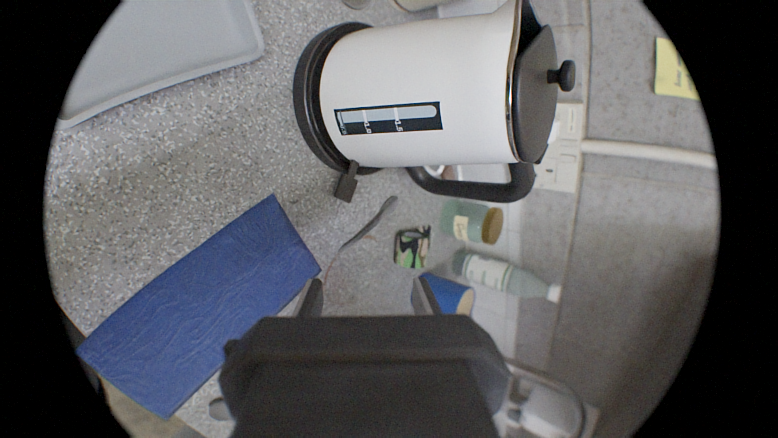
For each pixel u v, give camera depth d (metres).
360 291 0.443
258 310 0.316
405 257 0.458
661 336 0.499
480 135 0.218
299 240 0.339
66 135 0.166
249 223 0.289
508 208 0.579
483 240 0.536
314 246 0.360
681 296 0.437
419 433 0.078
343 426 0.080
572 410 0.745
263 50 0.242
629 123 0.377
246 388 0.108
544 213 0.544
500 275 0.593
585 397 0.738
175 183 0.233
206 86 0.235
